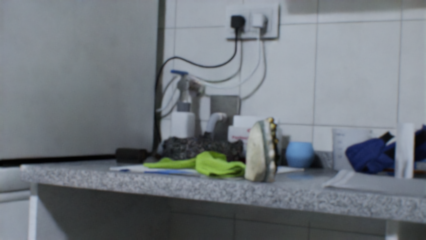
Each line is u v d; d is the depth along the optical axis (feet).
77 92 4.875
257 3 5.550
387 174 4.620
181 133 5.509
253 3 5.567
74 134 4.861
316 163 5.186
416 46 4.945
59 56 4.686
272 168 3.650
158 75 5.789
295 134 5.369
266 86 5.495
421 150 4.231
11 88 4.283
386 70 5.043
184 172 4.058
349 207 3.260
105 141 5.200
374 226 4.947
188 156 4.973
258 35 5.410
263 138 3.631
